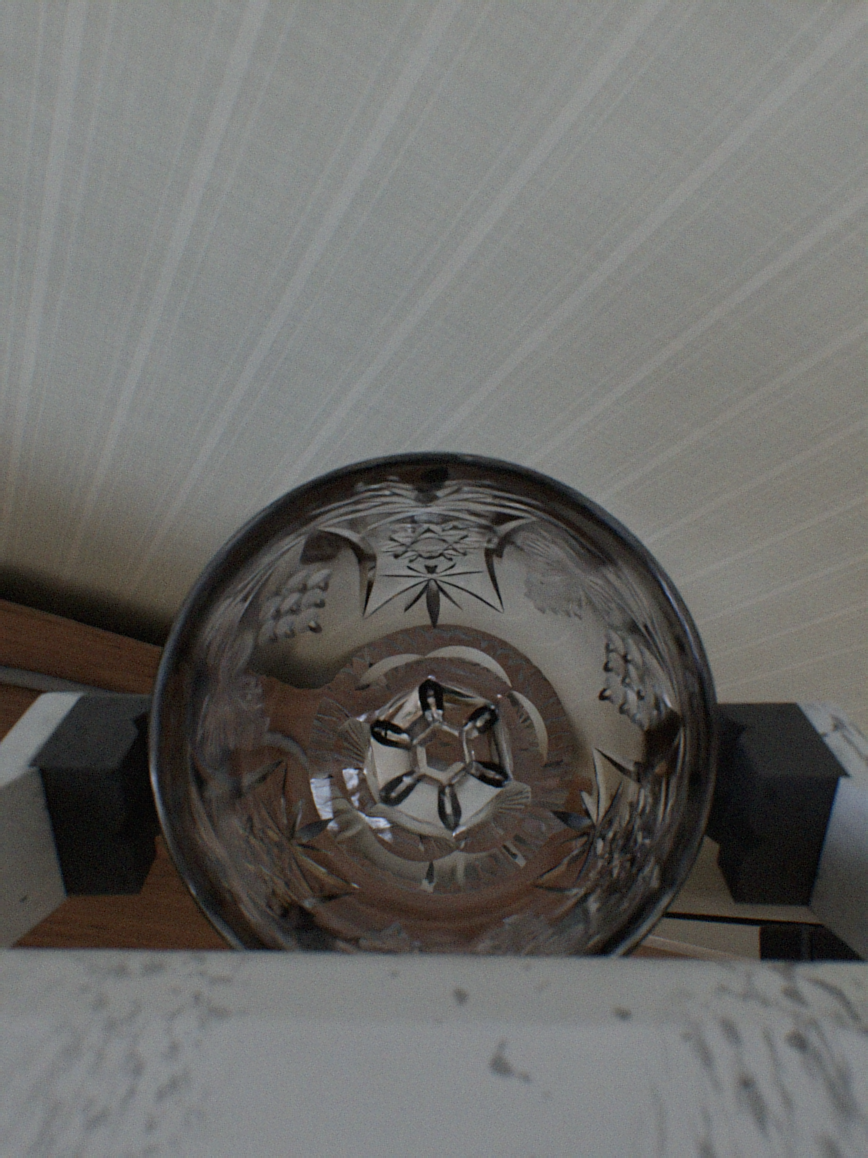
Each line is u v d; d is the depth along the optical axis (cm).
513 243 16.9
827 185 14.8
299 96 14.8
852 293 16.8
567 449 22.7
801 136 14.1
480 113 14.6
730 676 34.8
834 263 16.3
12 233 18.7
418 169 15.8
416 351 20.2
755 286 17.0
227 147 16.0
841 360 18.4
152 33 14.2
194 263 18.7
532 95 14.2
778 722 9.5
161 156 16.4
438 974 5.3
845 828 8.6
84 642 33.7
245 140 15.8
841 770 8.7
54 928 29.8
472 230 16.8
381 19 13.5
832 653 31.5
